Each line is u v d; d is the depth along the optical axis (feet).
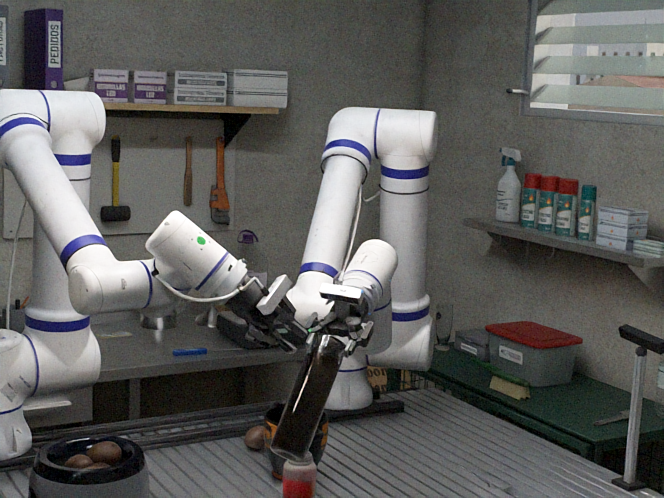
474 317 13.725
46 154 7.268
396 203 8.868
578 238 11.093
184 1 12.588
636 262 10.170
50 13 10.913
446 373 11.744
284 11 13.297
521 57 12.693
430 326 9.369
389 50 14.206
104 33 12.150
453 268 14.085
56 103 7.736
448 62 13.989
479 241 13.566
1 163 7.430
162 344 11.788
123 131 12.401
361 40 13.952
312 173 13.899
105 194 12.414
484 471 8.498
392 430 9.358
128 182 12.537
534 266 12.646
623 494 8.098
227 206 13.079
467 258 13.805
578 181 11.271
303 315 7.731
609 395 11.172
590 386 11.484
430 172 14.458
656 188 10.914
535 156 12.547
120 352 11.368
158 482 7.971
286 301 6.856
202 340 12.050
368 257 7.469
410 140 8.625
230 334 12.118
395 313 9.201
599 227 10.815
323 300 7.731
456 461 8.653
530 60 12.649
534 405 10.694
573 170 11.987
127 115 12.455
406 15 14.255
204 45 12.813
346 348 6.809
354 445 8.925
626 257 10.282
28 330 8.170
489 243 13.386
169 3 12.496
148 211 12.730
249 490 7.842
